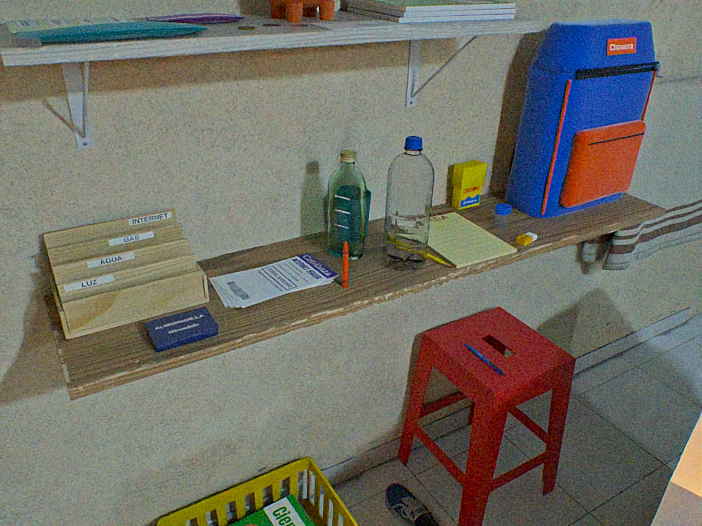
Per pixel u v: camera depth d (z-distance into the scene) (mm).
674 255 2064
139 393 1149
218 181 1041
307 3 864
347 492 1580
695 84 1525
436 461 1683
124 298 884
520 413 1631
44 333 996
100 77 869
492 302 1623
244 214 1097
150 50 680
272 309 947
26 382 1017
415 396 1549
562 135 1200
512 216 1298
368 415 1556
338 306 960
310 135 1096
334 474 1578
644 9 1424
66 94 856
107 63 866
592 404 1909
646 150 1492
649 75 1254
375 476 1630
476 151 1338
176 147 975
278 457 1443
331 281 1030
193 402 1229
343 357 1407
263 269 1045
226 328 898
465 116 1275
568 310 1852
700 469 700
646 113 1440
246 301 952
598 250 1696
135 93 904
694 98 1526
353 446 1581
